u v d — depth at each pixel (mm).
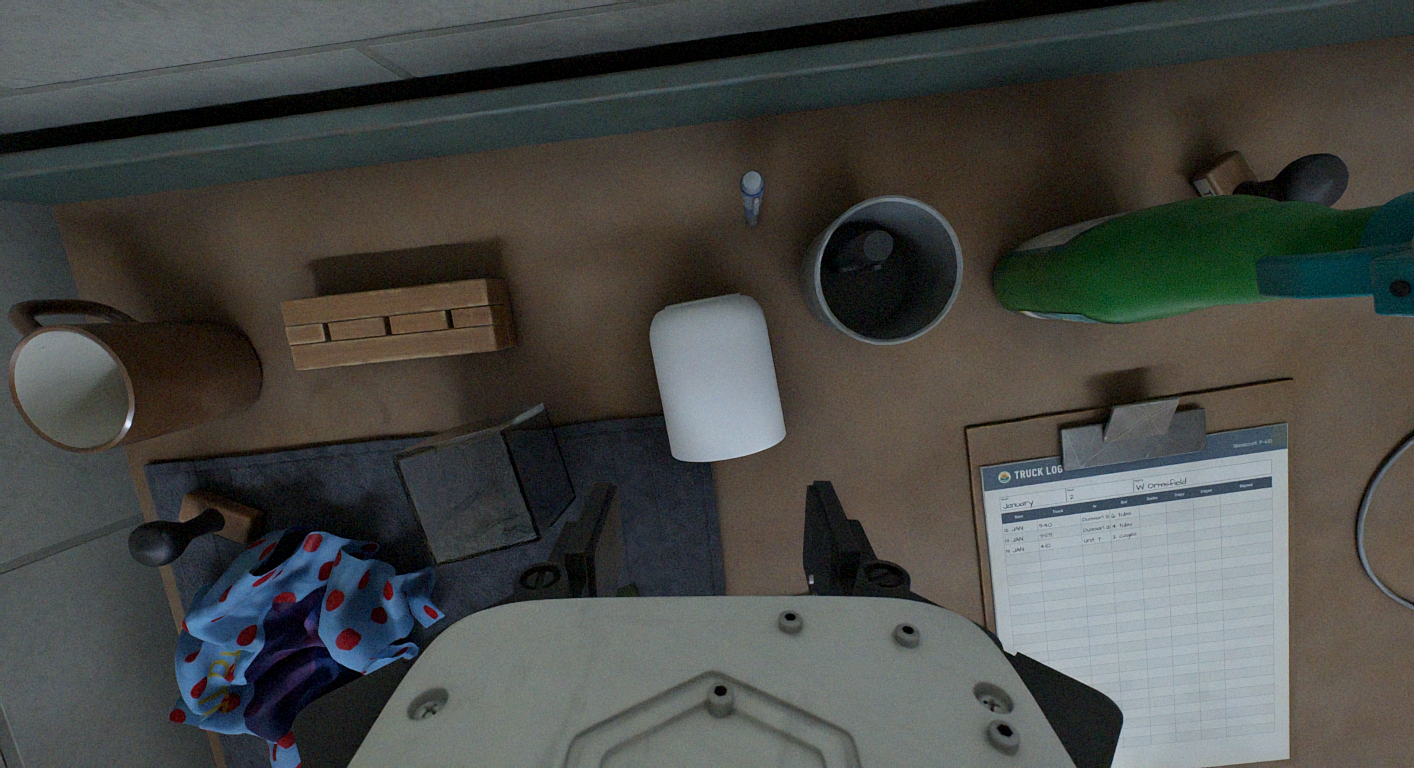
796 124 383
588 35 316
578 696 80
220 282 424
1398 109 363
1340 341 389
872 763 70
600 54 341
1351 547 414
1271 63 362
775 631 92
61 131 371
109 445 347
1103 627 430
